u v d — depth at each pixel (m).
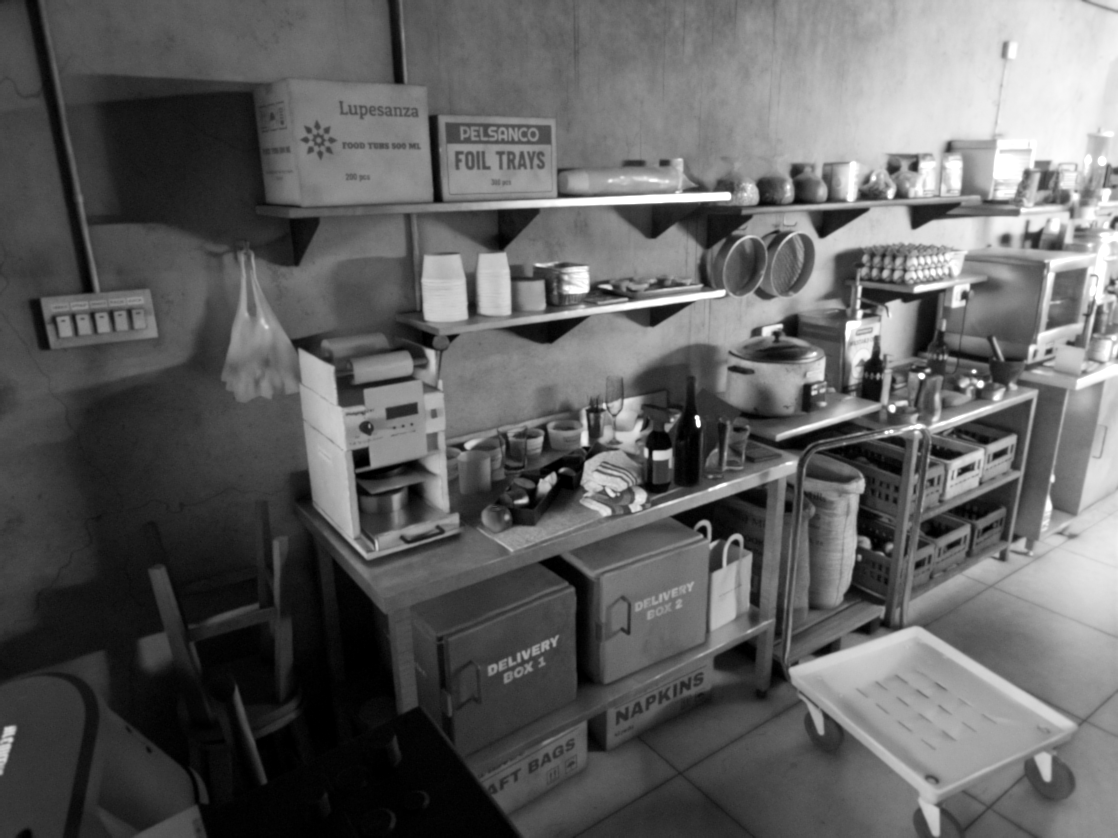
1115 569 3.391
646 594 2.188
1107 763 2.291
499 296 2.052
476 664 1.843
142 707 1.977
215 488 1.953
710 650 2.351
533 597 1.979
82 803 0.401
